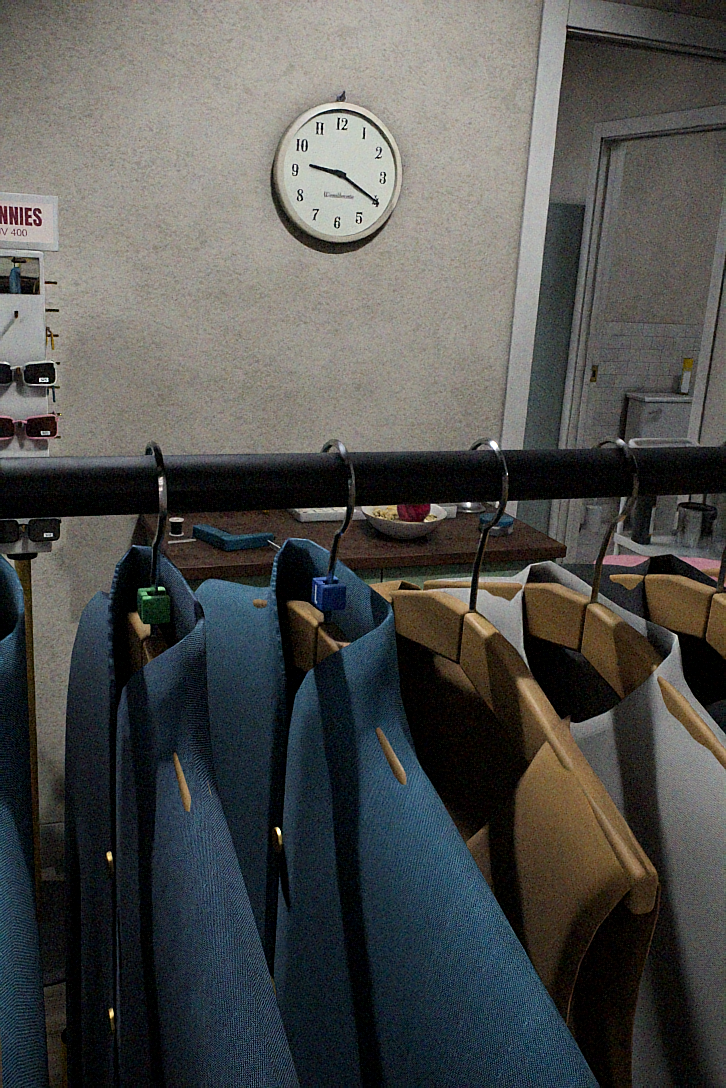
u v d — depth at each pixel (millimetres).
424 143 2399
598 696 571
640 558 764
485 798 549
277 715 511
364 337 2482
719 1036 441
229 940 327
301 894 490
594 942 450
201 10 2148
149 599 446
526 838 439
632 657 505
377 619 468
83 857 641
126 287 2252
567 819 417
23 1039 305
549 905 422
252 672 563
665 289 5921
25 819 387
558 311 4942
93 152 2151
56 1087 1921
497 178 2488
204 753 395
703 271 5979
